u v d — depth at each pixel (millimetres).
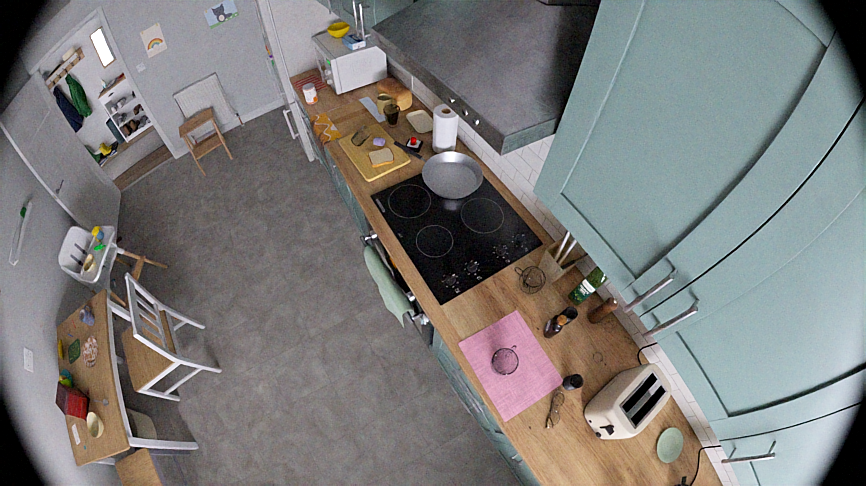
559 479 839
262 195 2559
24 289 836
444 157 1496
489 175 1488
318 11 1698
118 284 2053
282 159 2780
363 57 1683
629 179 511
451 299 1169
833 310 181
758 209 292
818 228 196
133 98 2768
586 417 927
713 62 270
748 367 366
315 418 1706
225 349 1881
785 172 230
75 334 1097
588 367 1041
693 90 322
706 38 259
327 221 2429
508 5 578
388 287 1380
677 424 896
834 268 178
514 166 1329
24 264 885
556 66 565
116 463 960
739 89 254
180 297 2049
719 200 358
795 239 240
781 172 237
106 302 1254
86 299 1616
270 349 1909
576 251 1211
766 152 250
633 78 404
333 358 1906
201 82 2383
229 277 2159
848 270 150
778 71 183
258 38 2475
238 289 2114
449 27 650
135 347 1386
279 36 1692
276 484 1461
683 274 466
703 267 420
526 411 968
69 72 1806
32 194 1067
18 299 744
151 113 2273
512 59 558
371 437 1668
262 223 2412
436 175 1466
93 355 1059
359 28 1235
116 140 3125
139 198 2563
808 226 213
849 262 148
